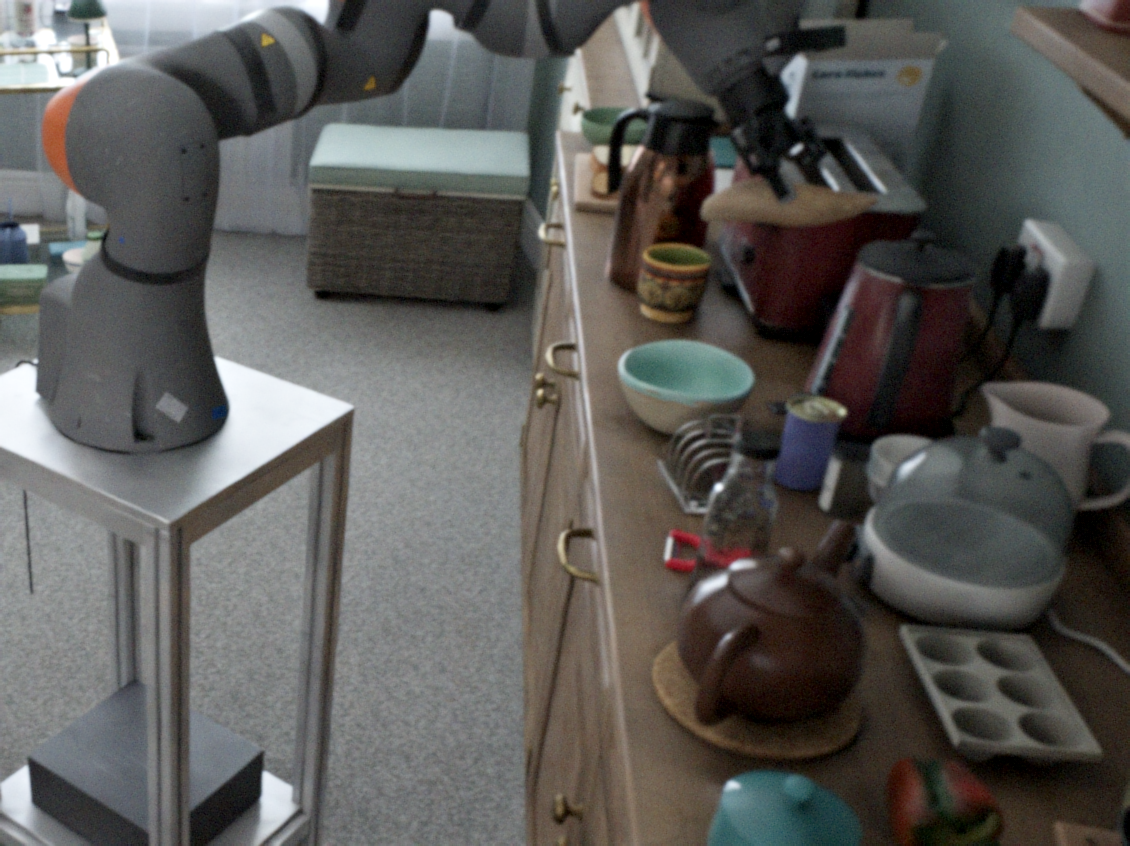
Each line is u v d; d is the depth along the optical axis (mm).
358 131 4287
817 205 1668
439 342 4003
